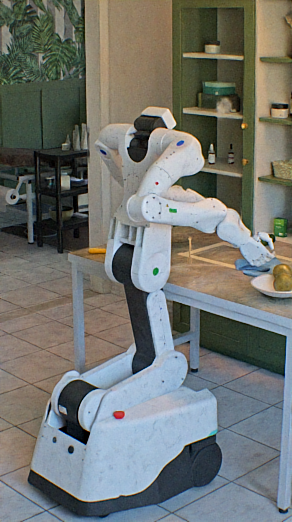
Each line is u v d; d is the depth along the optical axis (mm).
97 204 5587
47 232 7278
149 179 2837
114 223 3244
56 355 4694
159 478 3132
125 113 5355
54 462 3174
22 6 8155
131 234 3180
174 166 2869
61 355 4694
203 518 3136
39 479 3233
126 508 3089
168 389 3325
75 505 3073
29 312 5371
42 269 6265
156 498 3126
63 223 6722
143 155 3109
